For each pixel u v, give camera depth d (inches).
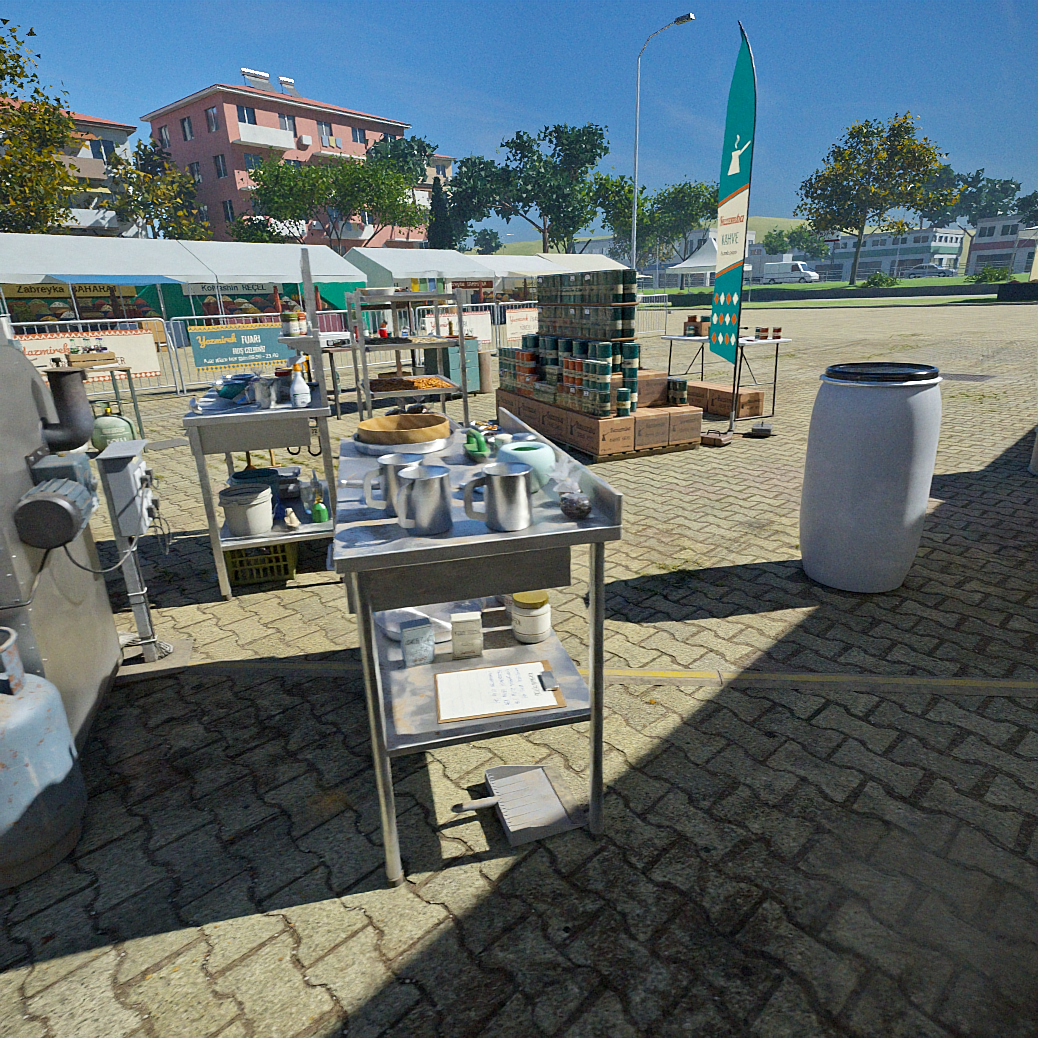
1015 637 102.56
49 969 56.95
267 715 89.05
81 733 79.65
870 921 58.27
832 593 118.33
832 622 108.38
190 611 119.64
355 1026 51.34
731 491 177.88
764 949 56.15
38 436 80.49
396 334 146.98
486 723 61.82
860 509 112.06
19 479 72.70
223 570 121.38
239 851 67.56
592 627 59.71
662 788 73.74
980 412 266.90
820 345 560.19
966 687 89.58
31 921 61.34
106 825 71.75
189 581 132.40
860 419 108.40
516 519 55.09
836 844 66.04
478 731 60.75
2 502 67.52
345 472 75.90
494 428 91.42
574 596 120.14
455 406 326.93
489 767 77.81
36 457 78.00
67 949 58.56
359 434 85.28
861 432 108.71
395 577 54.77
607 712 87.04
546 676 67.96
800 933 57.33
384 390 129.46
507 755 79.69
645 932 57.68
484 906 60.51
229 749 82.70
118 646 100.10
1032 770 75.35
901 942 56.46
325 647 105.64
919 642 101.67
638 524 155.70
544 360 253.70
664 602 116.73
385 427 92.47
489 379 364.75
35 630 70.71
